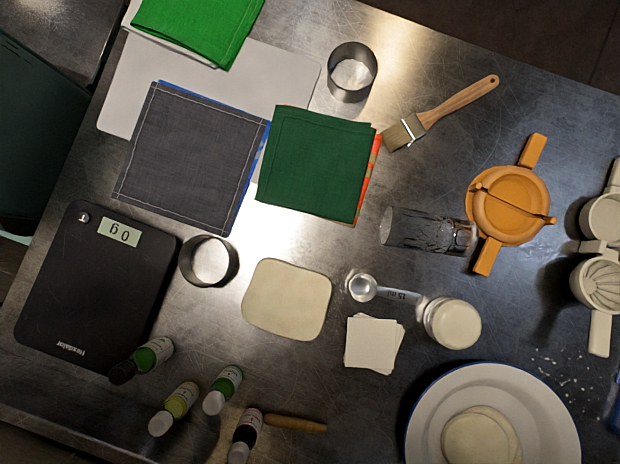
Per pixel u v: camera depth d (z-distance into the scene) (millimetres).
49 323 392
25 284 412
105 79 423
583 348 406
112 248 396
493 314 408
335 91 404
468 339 364
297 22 425
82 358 390
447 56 422
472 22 1297
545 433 394
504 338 407
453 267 411
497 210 406
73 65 555
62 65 555
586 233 402
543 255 411
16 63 359
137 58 420
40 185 439
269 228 414
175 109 415
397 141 407
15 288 412
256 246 413
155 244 396
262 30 425
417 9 1300
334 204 404
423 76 421
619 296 387
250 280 411
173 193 414
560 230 412
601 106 418
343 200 403
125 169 415
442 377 384
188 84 418
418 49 423
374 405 404
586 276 401
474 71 421
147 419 380
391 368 393
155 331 409
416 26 424
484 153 417
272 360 407
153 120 414
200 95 416
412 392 405
